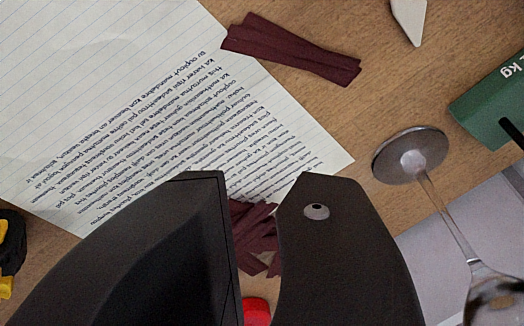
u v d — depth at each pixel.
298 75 0.315
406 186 0.402
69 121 0.299
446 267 0.427
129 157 0.325
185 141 0.327
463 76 0.344
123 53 0.280
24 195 0.325
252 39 0.287
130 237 0.099
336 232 0.096
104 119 0.303
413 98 0.347
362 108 0.342
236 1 0.276
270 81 0.312
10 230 0.315
